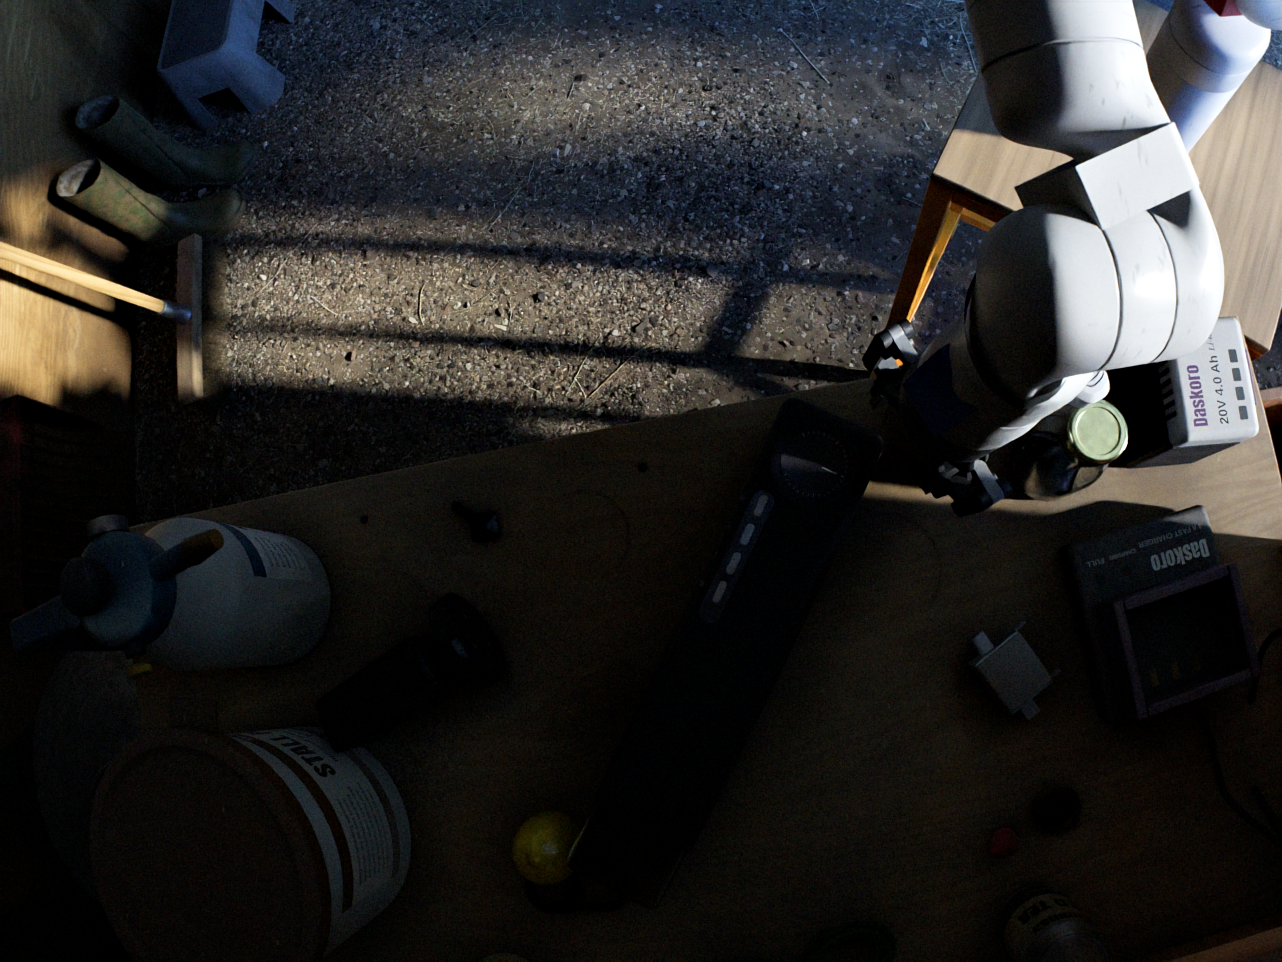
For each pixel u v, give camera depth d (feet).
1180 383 1.779
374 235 5.822
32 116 4.886
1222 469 2.110
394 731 2.337
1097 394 1.515
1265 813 1.933
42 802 3.452
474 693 2.321
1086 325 0.941
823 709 2.180
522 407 5.443
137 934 1.719
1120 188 0.920
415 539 2.417
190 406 5.852
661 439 2.358
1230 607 1.857
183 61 5.568
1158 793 2.001
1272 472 2.083
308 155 6.048
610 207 5.581
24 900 3.846
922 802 2.102
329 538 2.459
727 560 1.935
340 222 5.888
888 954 1.976
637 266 5.483
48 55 5.041
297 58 6.257
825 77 5.516
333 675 2.390
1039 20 0.892
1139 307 0.934
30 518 4.641
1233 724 1.994
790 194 5.401
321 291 5.817
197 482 5.739
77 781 3.303
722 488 2.312
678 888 2.156
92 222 5.561
